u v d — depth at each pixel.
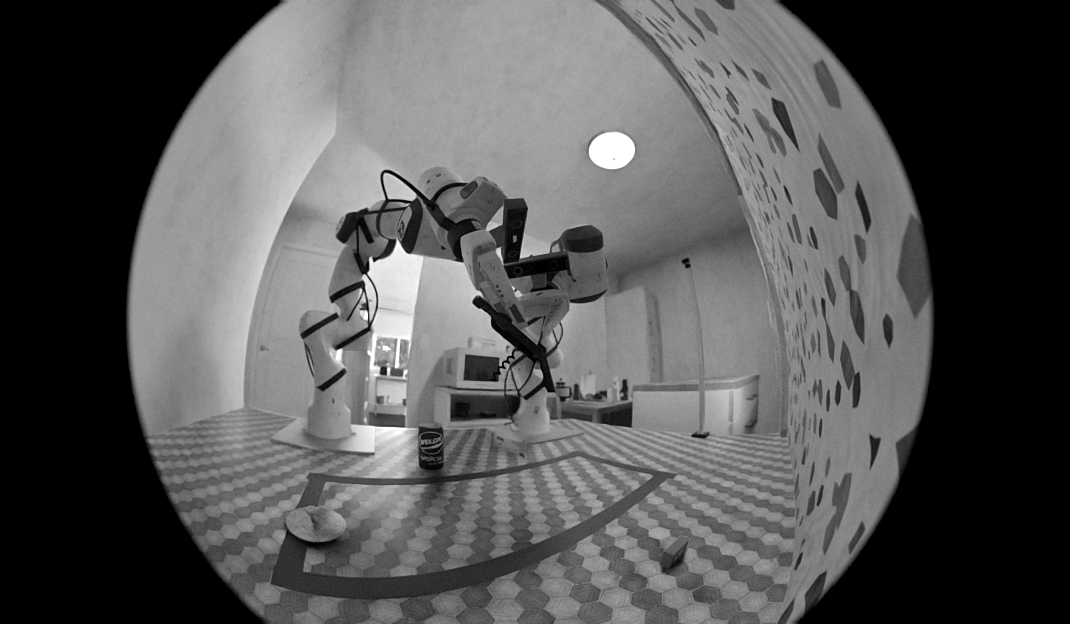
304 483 0.241
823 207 0.073
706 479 0.363
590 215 2.078
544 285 0.442
